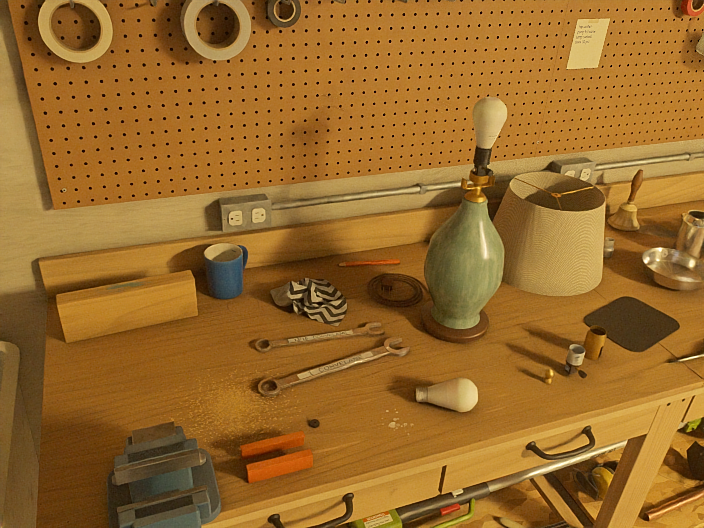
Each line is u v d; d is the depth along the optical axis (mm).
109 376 1112
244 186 1322
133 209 1290
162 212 1315
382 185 1474
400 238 1543
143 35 1105
